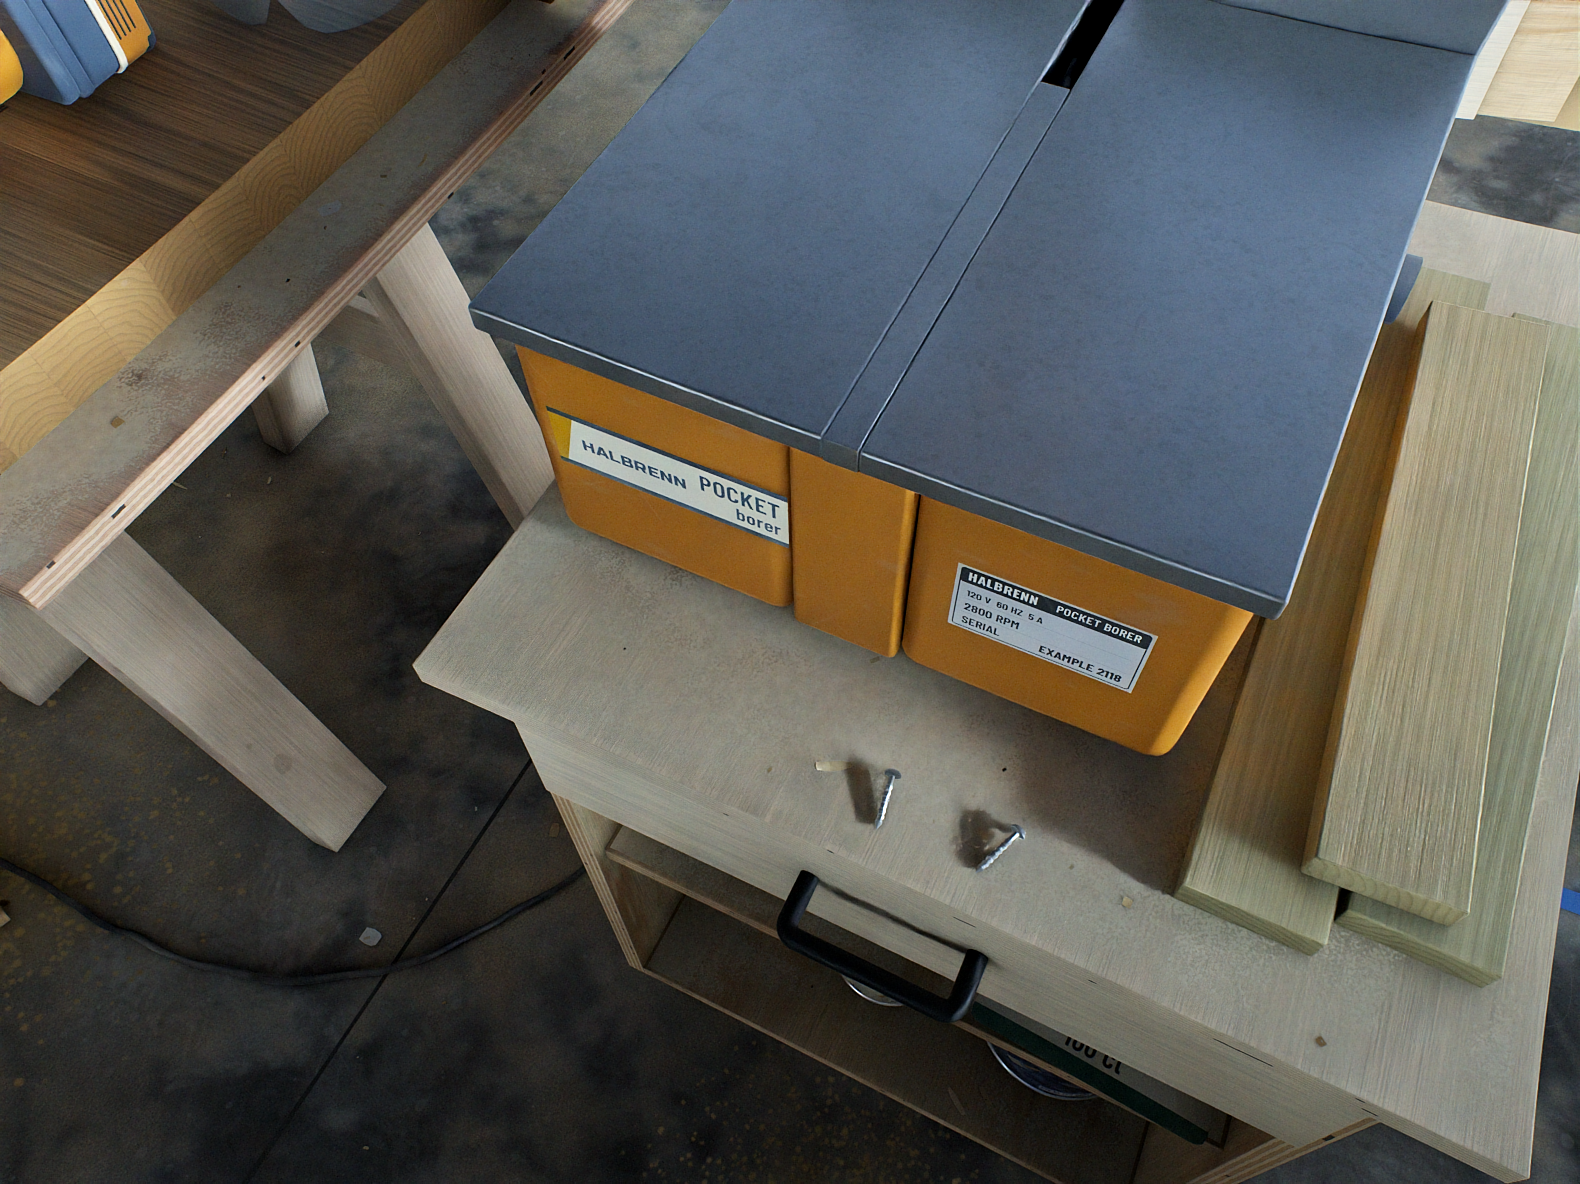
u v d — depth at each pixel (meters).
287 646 1.501
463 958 1.291
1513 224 0.806
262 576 1.557
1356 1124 0.629
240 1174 1.185
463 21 0.843
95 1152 1.199
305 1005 1.267
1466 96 1.934
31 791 1.399
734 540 0.590
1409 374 0.701
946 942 0.641
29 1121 1.216
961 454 0.471
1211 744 0.605
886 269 0.527
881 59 0.607
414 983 1.278
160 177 0.710
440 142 0.799
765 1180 1.176
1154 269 0.526
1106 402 0.485
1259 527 0.451
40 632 1.381
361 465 1.656
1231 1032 0.531
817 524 0.545
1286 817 0.564
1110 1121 1.085
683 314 0.513
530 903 1.316
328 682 1.473
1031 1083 1.086
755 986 1.147
